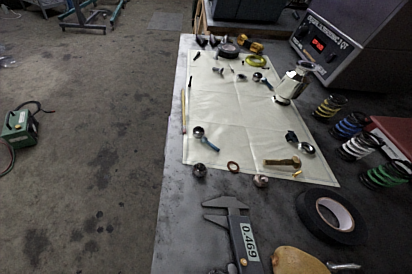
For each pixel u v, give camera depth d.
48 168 1.269
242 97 0.424
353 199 0.268
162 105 1.714
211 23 0.745
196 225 0.244
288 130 0.341
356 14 0.376
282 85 0.380
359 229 0.224
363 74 0.392
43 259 0.924
